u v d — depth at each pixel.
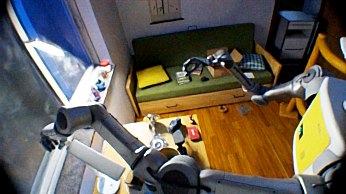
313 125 0.466
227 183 0.344
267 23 2.354
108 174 0.503
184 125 1.173
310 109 0.530
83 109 0.451
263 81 2.011
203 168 0.928
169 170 0.366
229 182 0.344
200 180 0.358
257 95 0.941
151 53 2.307
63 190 0.742
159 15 2.168
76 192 0.732
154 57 2.339
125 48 2.226
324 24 2.286
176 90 1.992
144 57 2.330
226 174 0.364
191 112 2.229
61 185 0.762
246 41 2.301
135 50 2.270
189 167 0.363
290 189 0.305
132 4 2.052
